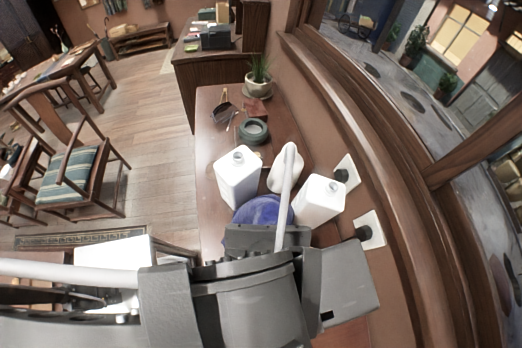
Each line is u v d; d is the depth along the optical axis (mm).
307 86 570
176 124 1637
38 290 154
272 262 71
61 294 199
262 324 52
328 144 517
